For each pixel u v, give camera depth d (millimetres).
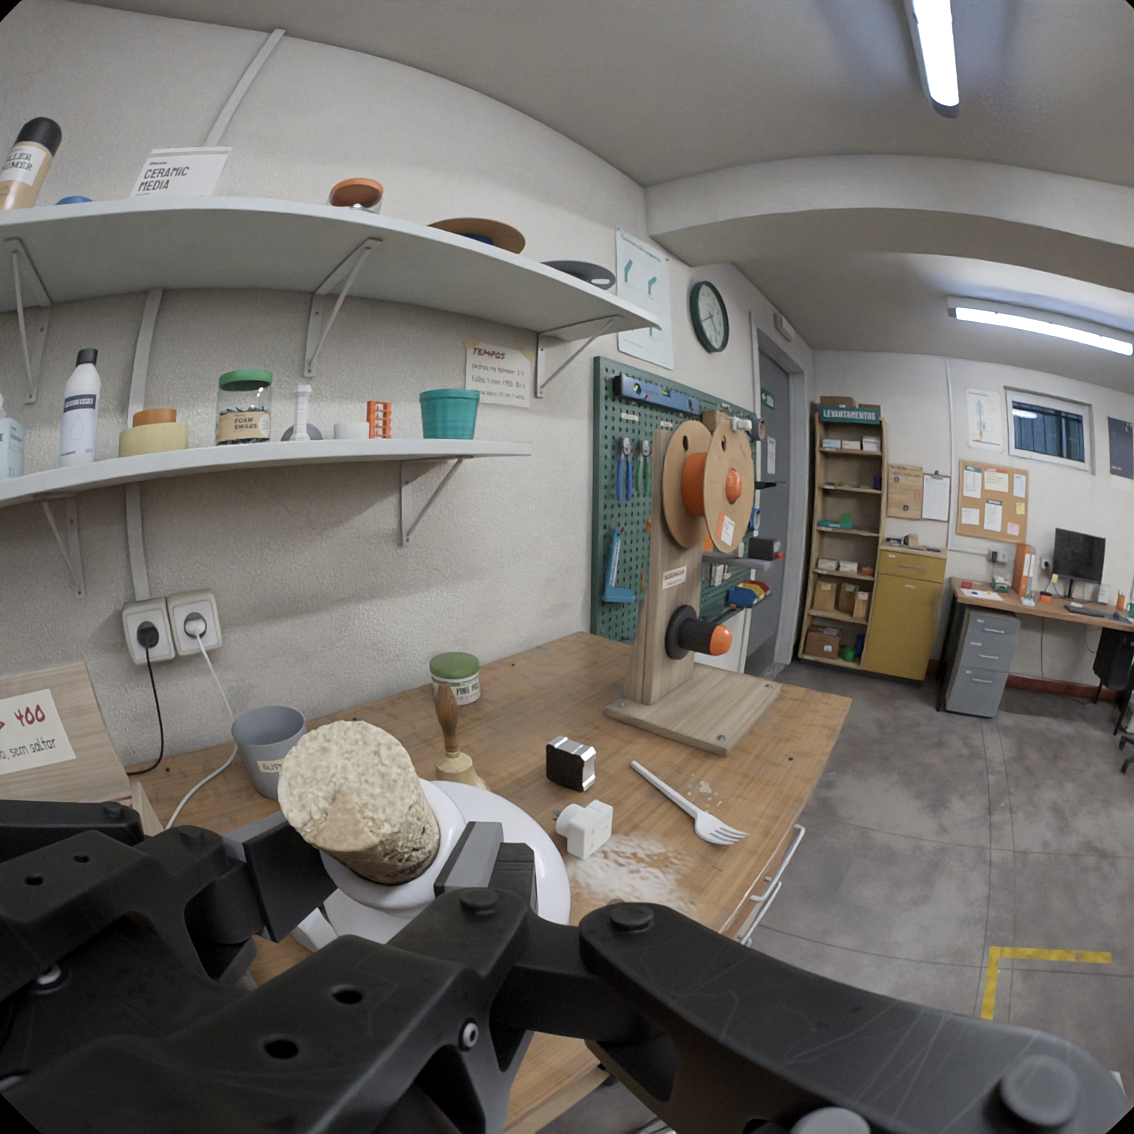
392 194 628
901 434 2616
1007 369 1890
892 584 2544
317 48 328
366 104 493
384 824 57
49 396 258
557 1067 164
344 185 426
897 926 800
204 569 530
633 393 1182
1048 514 1843
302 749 65
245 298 495
